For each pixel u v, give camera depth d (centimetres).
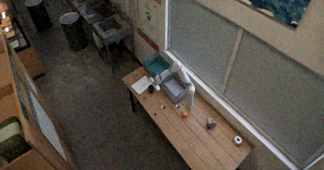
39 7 501.8
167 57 329.8
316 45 137.6
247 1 165.3
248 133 238.9
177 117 266.8
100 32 378.7
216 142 242.8
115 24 419.4
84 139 332.4
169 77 306.5
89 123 352.6
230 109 249.9
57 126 296.7
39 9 503.8
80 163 305.9
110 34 374.1
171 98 282.5
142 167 302.0
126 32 392.6
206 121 262.2
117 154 315.5
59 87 408.1
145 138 333.4
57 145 221.3
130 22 388.9
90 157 312.2
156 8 295.3
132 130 343.3
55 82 417.3
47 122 229.5
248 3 165.3
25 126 140.4
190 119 264.5
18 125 147.1
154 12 304.6
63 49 488.9
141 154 315.4
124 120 356.4
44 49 490.0
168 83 305.7
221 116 266.9
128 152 317.7
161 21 298.8
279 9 146.0
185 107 277.1
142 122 353.5
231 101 252.1
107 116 362.0
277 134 334.3
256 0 158.3
